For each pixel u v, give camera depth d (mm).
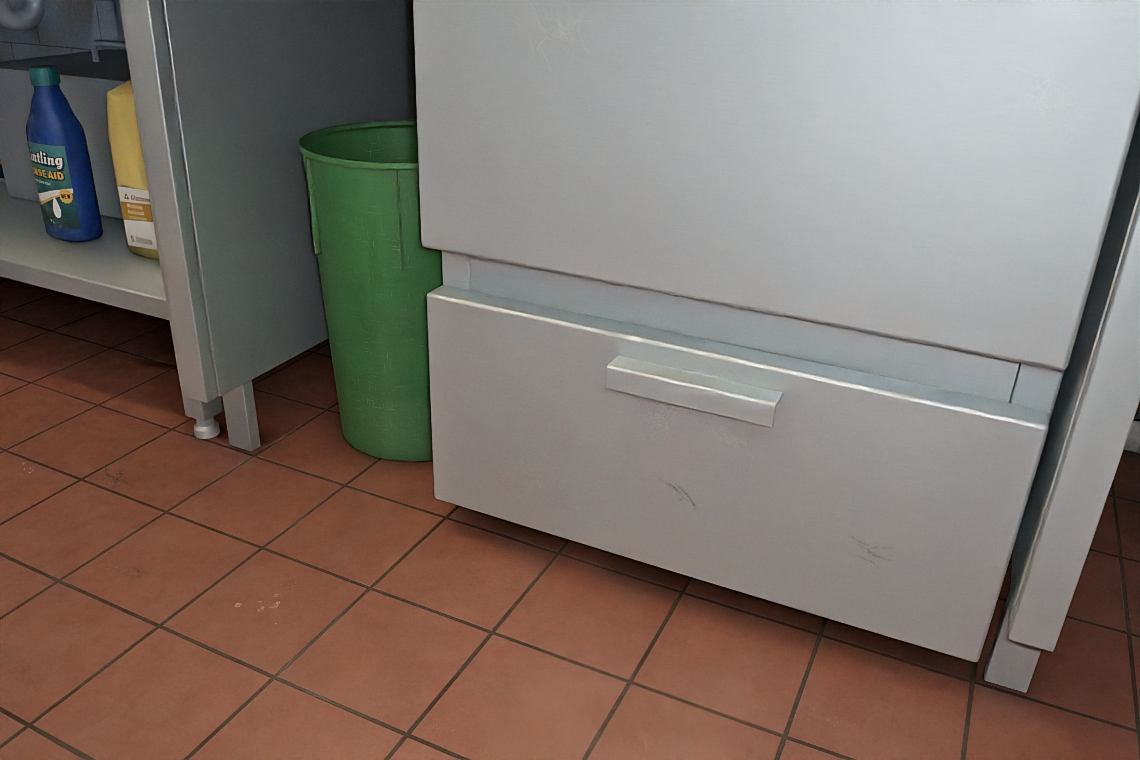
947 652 848
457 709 830
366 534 1066
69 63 1507
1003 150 661
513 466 986
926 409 767
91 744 774
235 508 1102
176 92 983
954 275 710
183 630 908
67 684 835
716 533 907
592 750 794
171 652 879
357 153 1229
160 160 1003
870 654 913
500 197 857
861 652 916
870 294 744
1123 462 1278
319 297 1281
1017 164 660
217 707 819
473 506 1034
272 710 820
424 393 1167
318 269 1266
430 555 1035
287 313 1227
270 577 988
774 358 830
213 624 918
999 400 774
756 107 725
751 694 860
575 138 802
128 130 1222
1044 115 640
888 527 824
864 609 868
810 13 681
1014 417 742
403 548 1045
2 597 938
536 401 939
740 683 872
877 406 785
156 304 1178
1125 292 646
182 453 1211
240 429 1213
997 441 752
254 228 1136
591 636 925
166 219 1034
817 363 823
